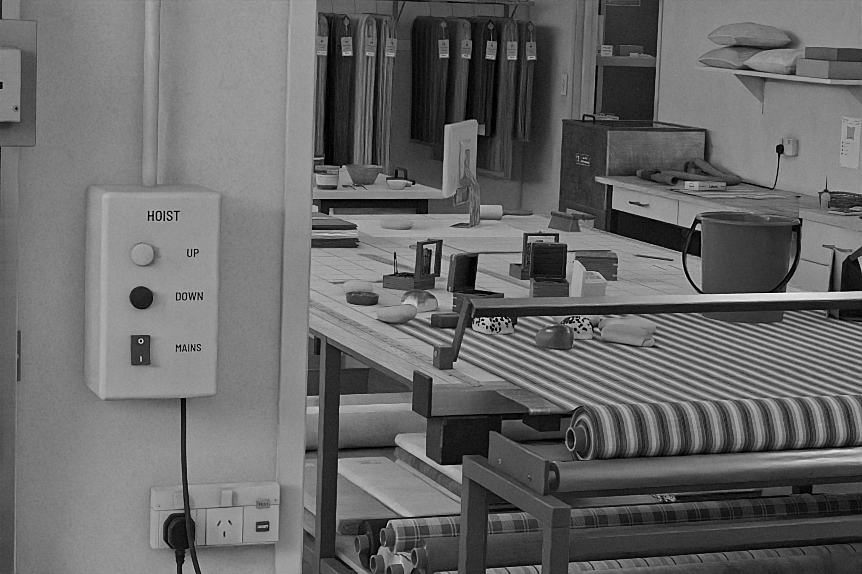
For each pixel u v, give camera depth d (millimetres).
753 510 5731
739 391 4647
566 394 4541
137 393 2465
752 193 9514
